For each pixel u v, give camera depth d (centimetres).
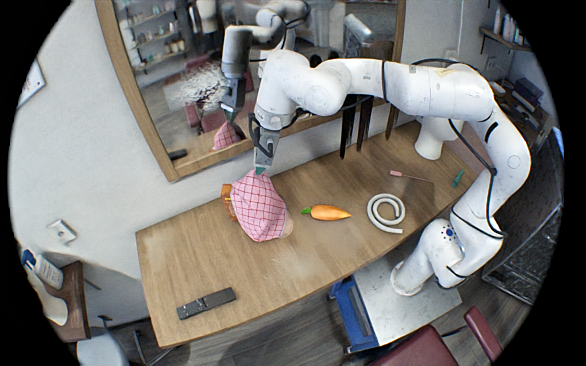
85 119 42.4
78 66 33.9
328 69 38.4
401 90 34.5
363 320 92.8
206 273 62.9
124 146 52.7
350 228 69.3
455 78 29.2
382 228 67.1
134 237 74.0
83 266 69.7
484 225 37.8
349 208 73.7
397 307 66.2
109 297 90.3
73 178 49.0
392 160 85.3
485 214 38.3
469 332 98.0
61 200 50.0
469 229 40.2
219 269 63.6
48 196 46.4
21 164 35.6
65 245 59.4
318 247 66.3
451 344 96.7
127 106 46.9
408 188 76.6
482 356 82.7
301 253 65.6
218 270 63.5
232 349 112.8
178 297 58.0
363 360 101.2
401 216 68.7
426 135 80.4
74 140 43.5
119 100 44.8
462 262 41.6
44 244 53.4
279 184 81.9
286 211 74.8
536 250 75.8
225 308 56.2
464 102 29.3
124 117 48.1
